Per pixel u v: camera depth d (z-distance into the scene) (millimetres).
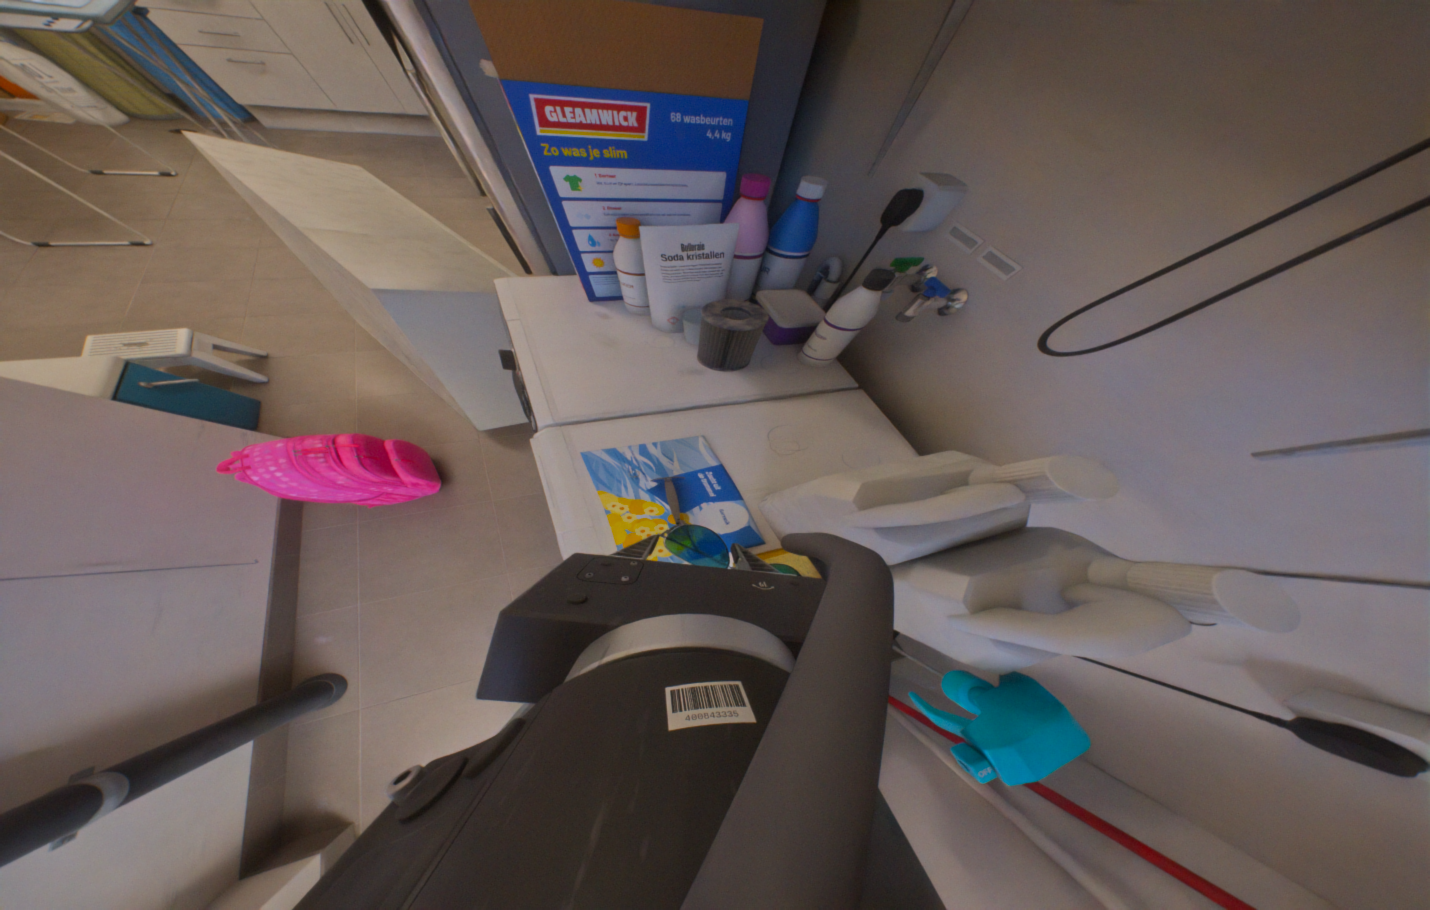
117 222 1532
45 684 590
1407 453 232
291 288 1606
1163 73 256
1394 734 258
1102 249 322
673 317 571
